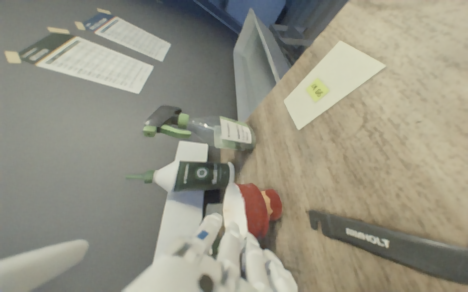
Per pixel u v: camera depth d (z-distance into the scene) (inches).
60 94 13.09
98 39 18.40
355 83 4.78
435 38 3.25
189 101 22.98
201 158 17.06
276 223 7.19
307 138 6.34
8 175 9.14
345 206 4.42
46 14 15.79
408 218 3.16
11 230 8.23
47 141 11.08
